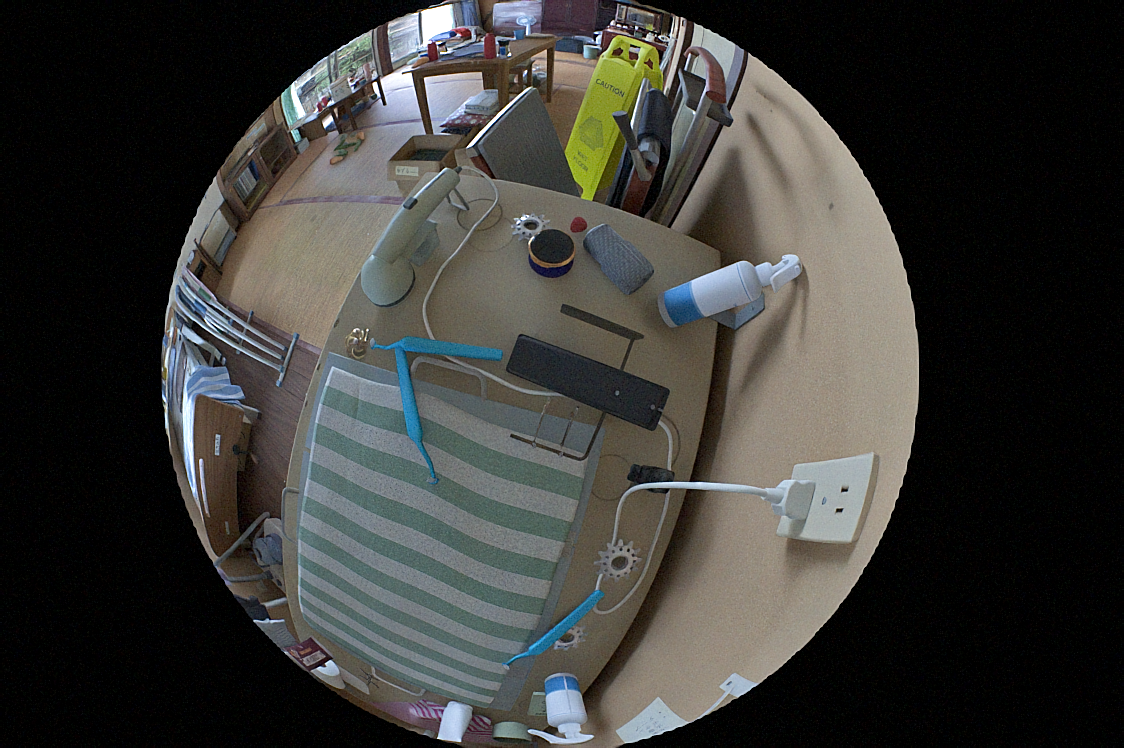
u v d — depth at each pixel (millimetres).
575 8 1543
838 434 145
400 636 264
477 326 375
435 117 1628
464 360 364
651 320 382
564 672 265
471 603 287
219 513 584
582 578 307
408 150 1301
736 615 163
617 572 295
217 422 690
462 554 303
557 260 362
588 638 283
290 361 1171
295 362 1171
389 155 1513
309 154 1628
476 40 957
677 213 873
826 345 184
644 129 366
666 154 391
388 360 362
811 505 132
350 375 346
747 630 132
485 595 290
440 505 316
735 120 393
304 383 1149
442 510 315
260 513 965
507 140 520
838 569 72
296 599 259
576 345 372
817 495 130
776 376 264
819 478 135
